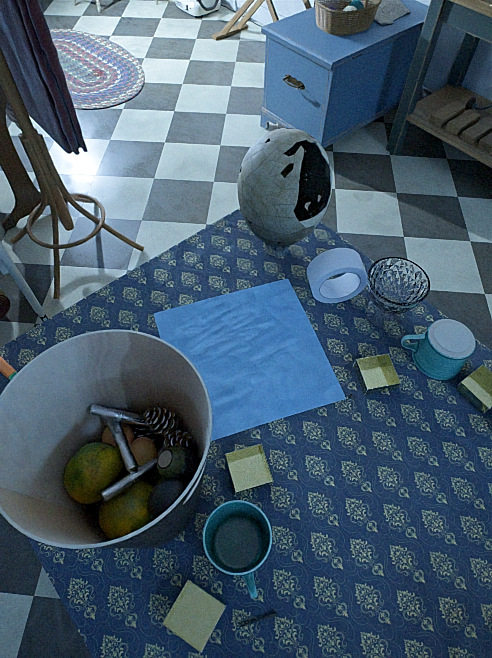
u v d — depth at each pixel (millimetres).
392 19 2121
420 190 2221
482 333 1755
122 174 2272
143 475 572
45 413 534
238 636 583
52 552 637
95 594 608
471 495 684
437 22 1838
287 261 945
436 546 645
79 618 593
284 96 2244
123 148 2392
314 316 868
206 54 2967
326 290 879
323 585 617
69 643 1193
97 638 580
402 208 2147
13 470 471
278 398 771
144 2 3425
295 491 687
